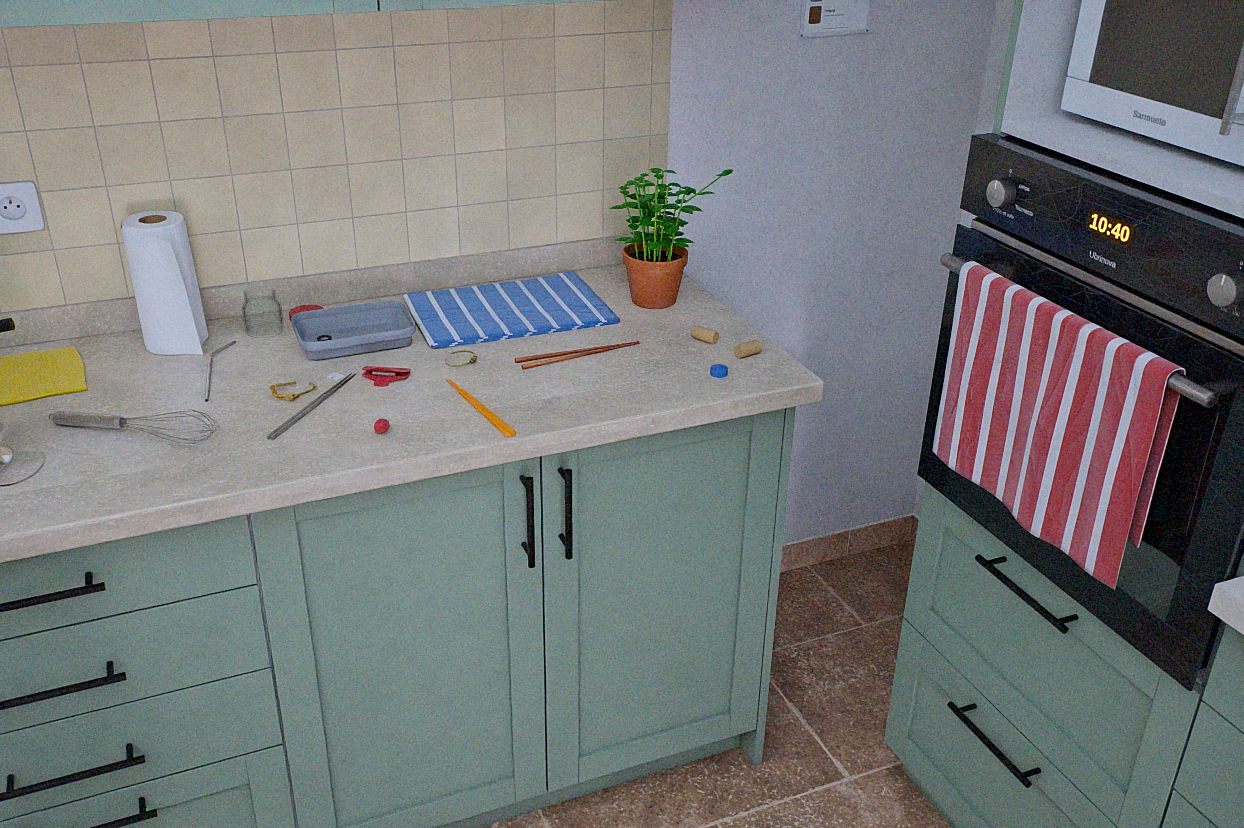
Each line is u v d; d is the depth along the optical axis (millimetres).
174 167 1989
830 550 3036
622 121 2275
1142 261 1493
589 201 2322
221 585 1727
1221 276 1363
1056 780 1860
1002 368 1684
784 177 2488
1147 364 1433
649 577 2067
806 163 2494
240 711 1839
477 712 2047
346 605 1839
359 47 2021
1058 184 1604
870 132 2523
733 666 2248
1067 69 1747
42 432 1746
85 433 1745
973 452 1775
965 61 2539
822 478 2925
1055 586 1781
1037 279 1672
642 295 2184
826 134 2482
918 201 2658
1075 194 1578
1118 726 1721
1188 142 1542
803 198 2530
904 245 2698
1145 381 1438
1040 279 1667
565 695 2102
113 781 1804
